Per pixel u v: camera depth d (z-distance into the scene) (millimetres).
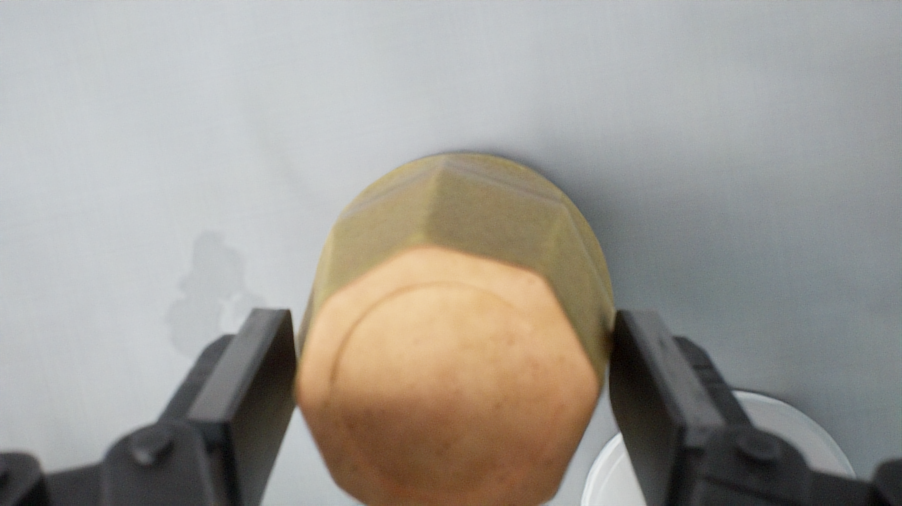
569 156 182
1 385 201
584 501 192
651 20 176
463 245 104
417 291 104
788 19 174
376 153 185
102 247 194
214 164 189
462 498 107
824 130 177
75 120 190
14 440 203
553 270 107
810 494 85
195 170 189
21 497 78
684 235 183
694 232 182
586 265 134
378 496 106
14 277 197
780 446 86
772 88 176
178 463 83
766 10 174
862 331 182
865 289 181
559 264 114
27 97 190
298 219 189
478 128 183
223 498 95
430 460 107
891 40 173
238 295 193
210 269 193
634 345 114
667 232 183
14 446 204
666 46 177
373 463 108
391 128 184
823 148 177
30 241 195
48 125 191
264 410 110
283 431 122
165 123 188
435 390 106
